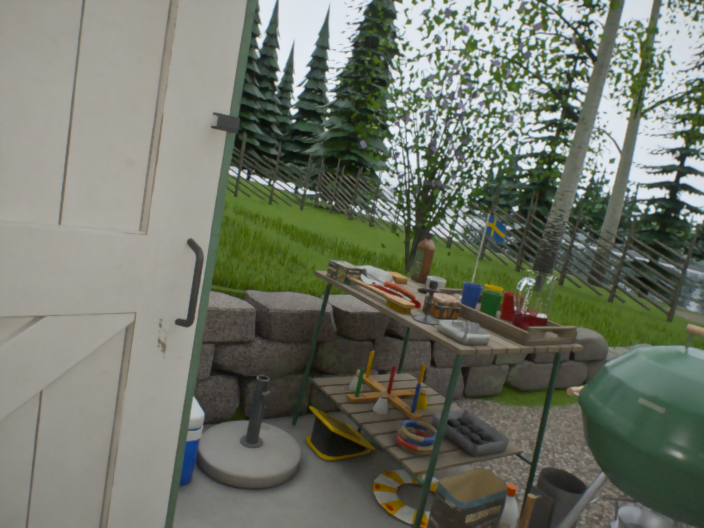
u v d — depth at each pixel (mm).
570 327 1786
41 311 723
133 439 869
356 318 2466
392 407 2093
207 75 796
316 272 2192
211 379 2150
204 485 1781
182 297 863
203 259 819
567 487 1832
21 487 789
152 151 787
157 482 922
